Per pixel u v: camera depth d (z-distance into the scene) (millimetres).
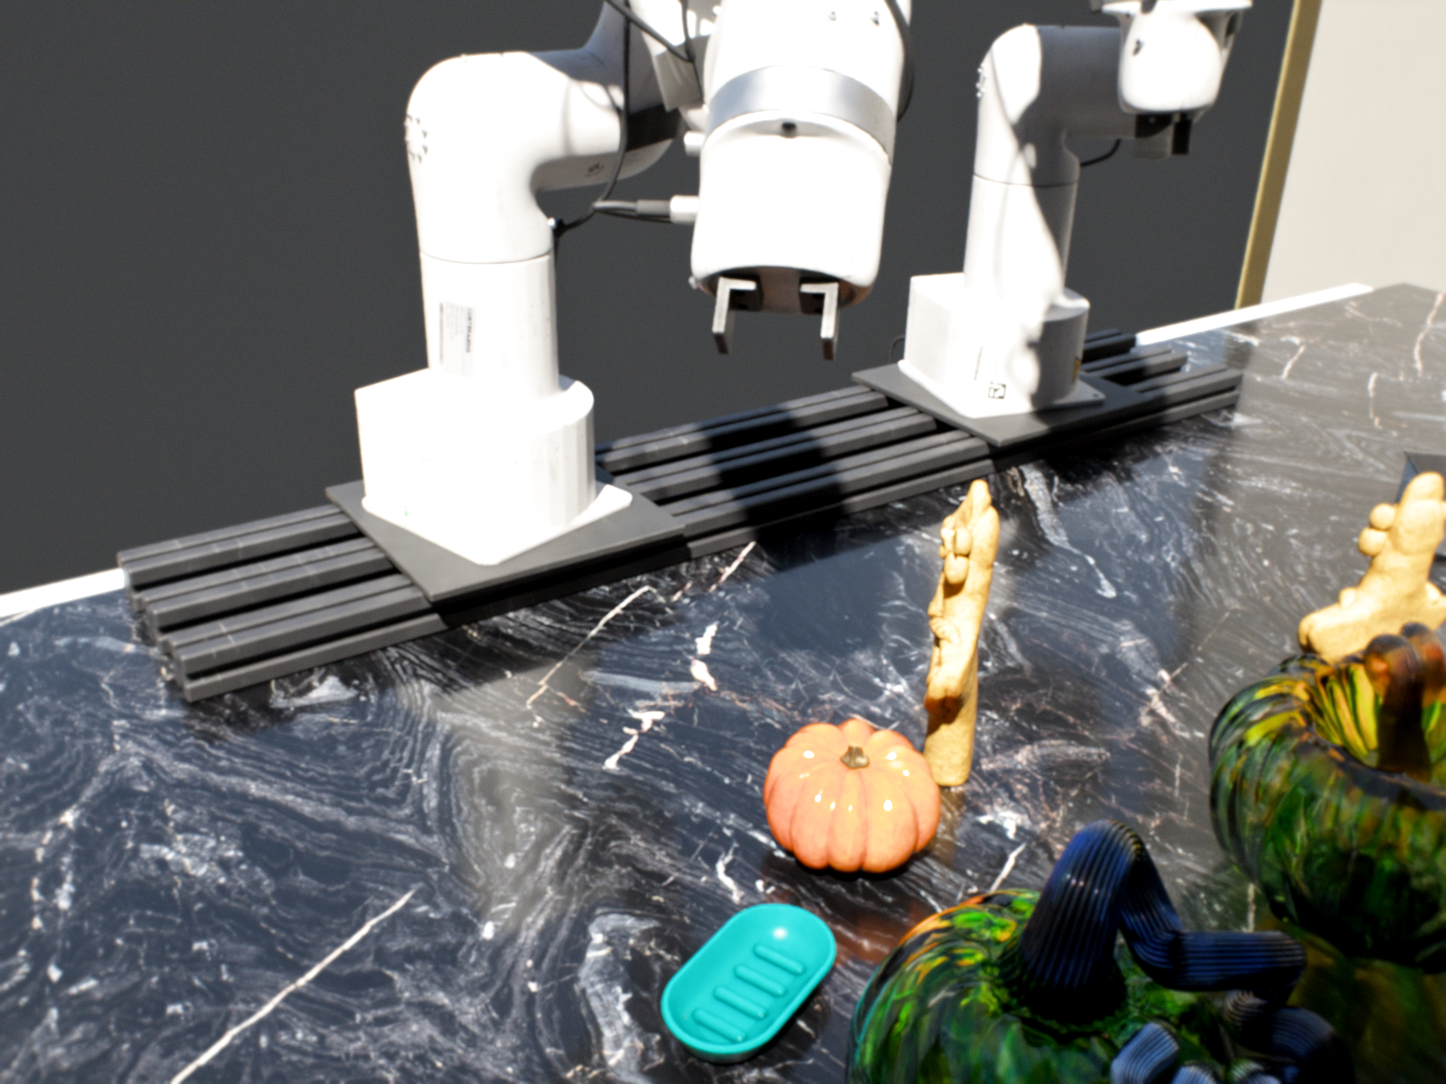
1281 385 1263
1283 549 951
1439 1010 564
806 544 942
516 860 636
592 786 688
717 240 525
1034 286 1060
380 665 787
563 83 783
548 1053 533
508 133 763
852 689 776
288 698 754
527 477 831
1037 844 655
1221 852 653
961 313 1068
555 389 857
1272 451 1115
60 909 599
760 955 573
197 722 731
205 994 556
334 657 786
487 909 605
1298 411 1202
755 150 527
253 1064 525
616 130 806
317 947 582
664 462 1030
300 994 558
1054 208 1036
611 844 648
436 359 829
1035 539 957
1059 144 1018
